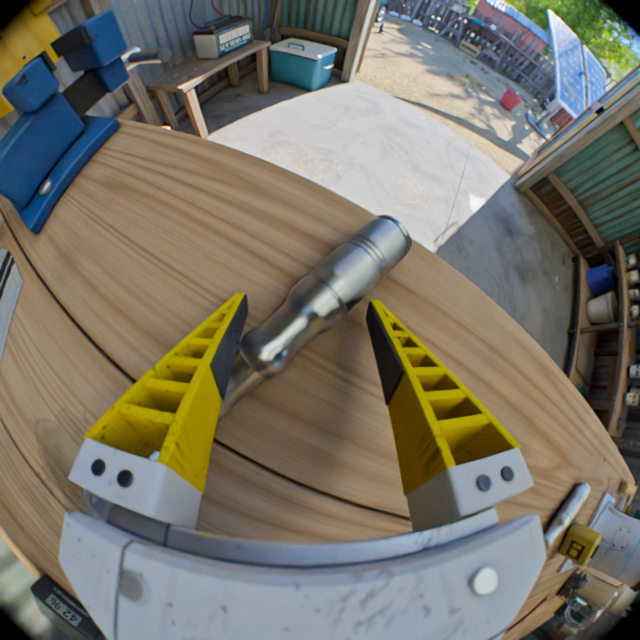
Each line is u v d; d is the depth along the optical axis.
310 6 0.700
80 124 0.097
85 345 0.106
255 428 0.114
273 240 0.127
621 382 0.609
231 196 0.128
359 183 1.130
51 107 0.057
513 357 0.137
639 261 0.752
